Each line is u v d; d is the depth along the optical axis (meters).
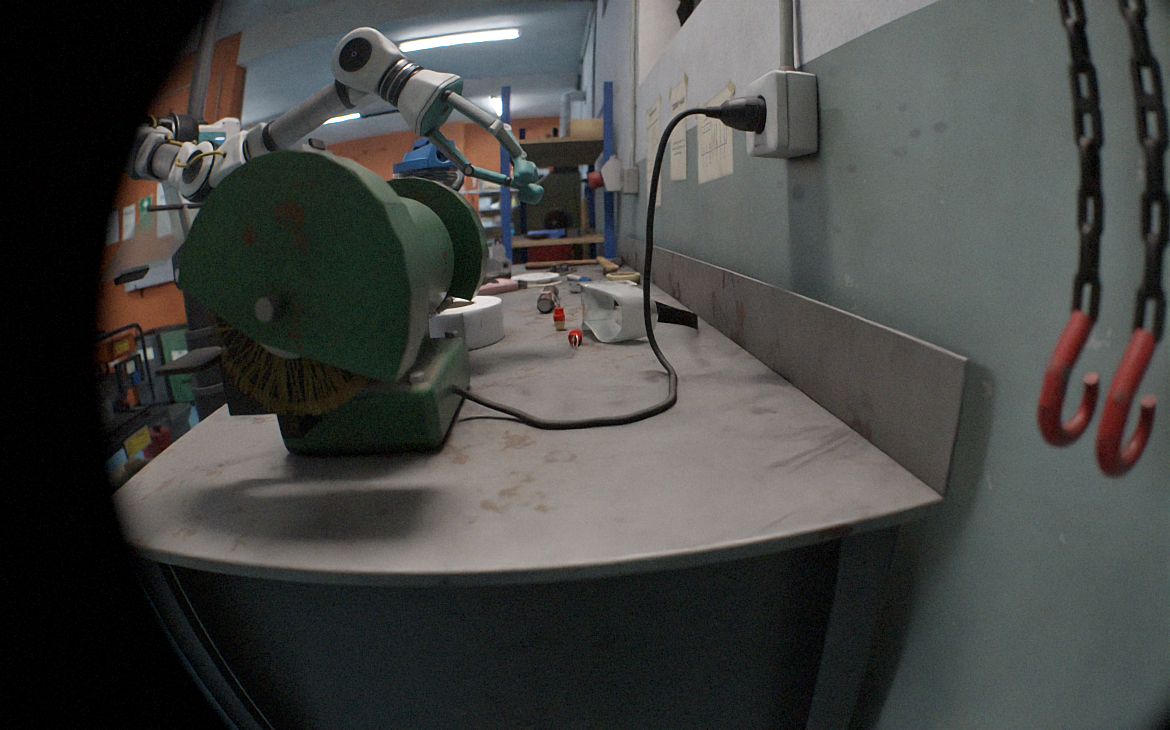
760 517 0.299
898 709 0.392
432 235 0.425
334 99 0.545
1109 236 0.204
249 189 0.219
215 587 0.270
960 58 0.284
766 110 0.499
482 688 0.350
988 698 0.281
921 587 0.378
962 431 0.335
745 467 0.362
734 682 0.407
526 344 0.707
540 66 5.774
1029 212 0.258
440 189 0.514
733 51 0.697
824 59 0.458
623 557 0.262
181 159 0.501
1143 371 0.145
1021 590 0.269
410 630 0.322
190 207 0.229
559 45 5.026
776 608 0.393
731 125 0.507
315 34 2.696
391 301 0.261
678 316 0.711
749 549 0.277
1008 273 0.282
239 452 0.338
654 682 0.386
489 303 0.716
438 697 0.343
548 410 0.468
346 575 0.225
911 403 0.339
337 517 0.272
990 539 0.303
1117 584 0.195
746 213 0.718
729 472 0.355
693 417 0.452
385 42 0.484
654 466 0.365
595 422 0.431
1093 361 0.223
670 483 0.341
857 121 0.423
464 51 4.727
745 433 0.418
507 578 0.248
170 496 0.246
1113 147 0.189
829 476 0.345
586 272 1.550
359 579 0.227
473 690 0.348
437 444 0.375
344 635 0.310
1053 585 0.243
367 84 0.493
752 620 0.390
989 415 0.308
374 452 0.364
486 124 0.538
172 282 2.777
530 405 0.480
